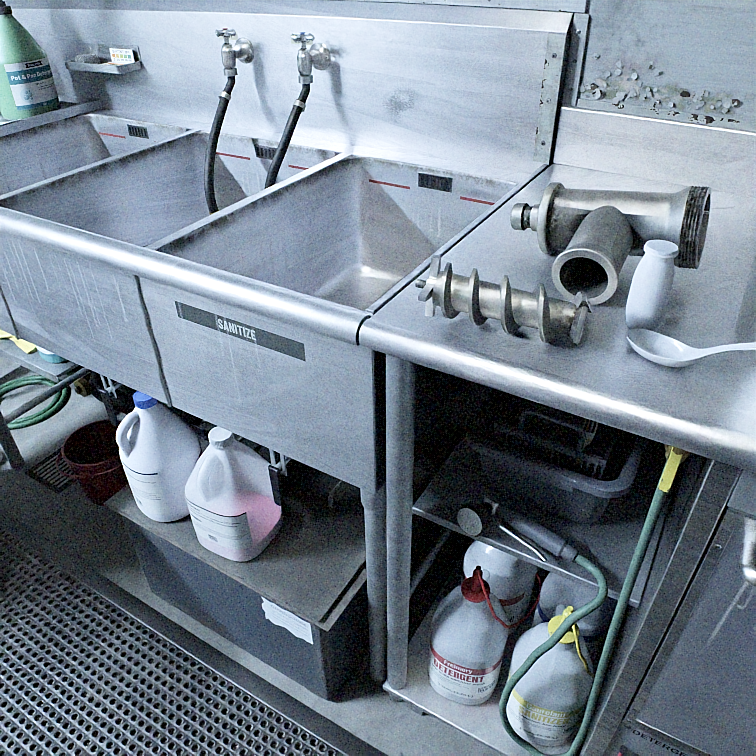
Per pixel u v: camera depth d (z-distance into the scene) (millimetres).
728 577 690
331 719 1289
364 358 814
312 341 849
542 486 1046
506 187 1241
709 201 789
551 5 1104
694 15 1007
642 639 815
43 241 1006
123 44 1647
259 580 1176
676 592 742
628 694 889
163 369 1087
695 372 659
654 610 776
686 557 707
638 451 1019
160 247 993
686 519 683
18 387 2245
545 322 675
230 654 1410
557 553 994
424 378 989
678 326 735
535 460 1006
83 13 1662
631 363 674
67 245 976
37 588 1543
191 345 1004
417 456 1935
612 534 1044
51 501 1793
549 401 653
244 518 1138
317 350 853
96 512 1759
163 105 1688
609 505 1097
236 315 905
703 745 863
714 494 645
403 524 973
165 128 1639
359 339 749
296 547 1239
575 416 1084
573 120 1177
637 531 1048
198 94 1605
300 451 999
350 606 1230
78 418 2100
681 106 1088
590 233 760
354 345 812
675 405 614
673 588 741
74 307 1138
